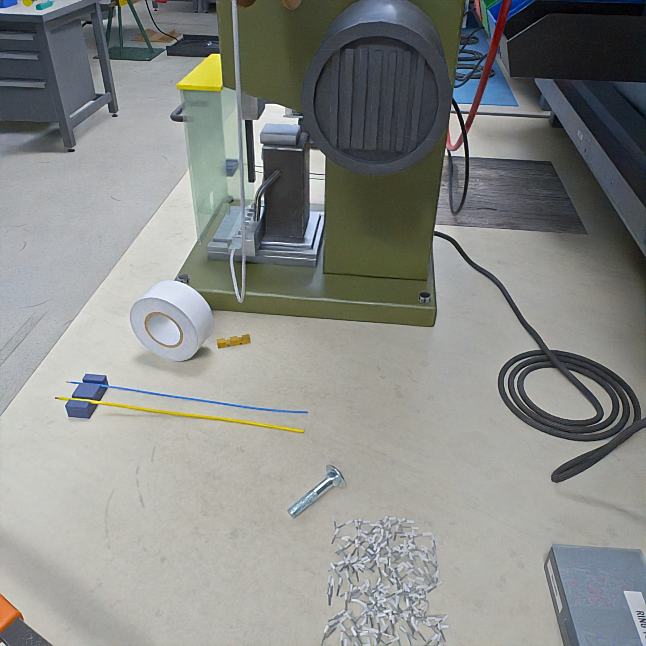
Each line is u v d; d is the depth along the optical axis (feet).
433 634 1.406
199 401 2.015
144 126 13.038
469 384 2.108
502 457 1.843
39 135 12.472
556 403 2.040
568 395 2.072
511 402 2.010
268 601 1.463
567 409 2.018
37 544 1.575
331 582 1.498
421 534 1.605
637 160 2.737
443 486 1.751
